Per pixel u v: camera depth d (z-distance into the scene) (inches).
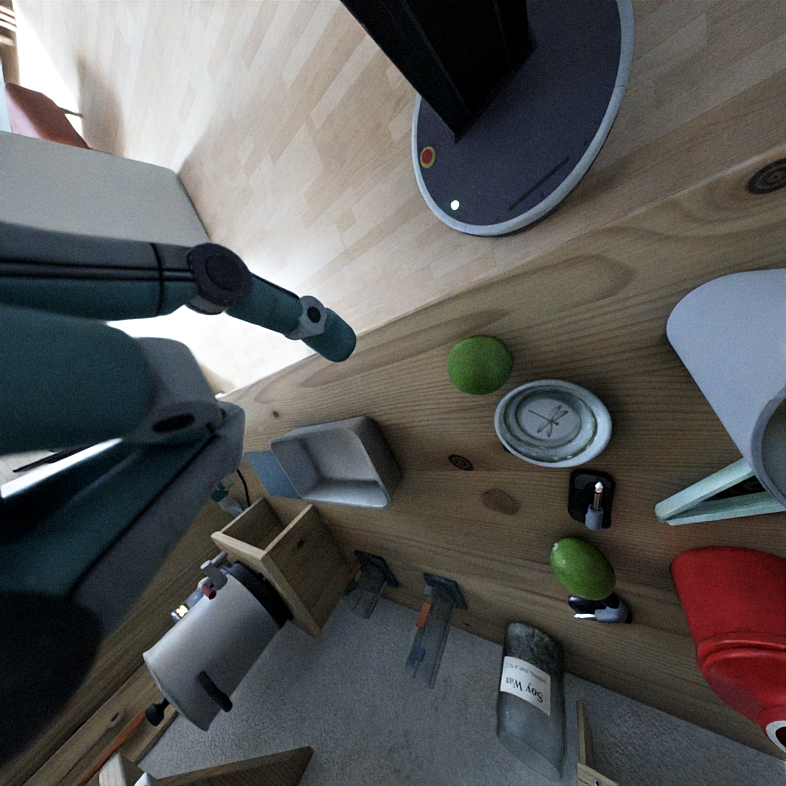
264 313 2.98
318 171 46.39
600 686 15.69
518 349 9.66
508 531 13.85
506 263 38.34
